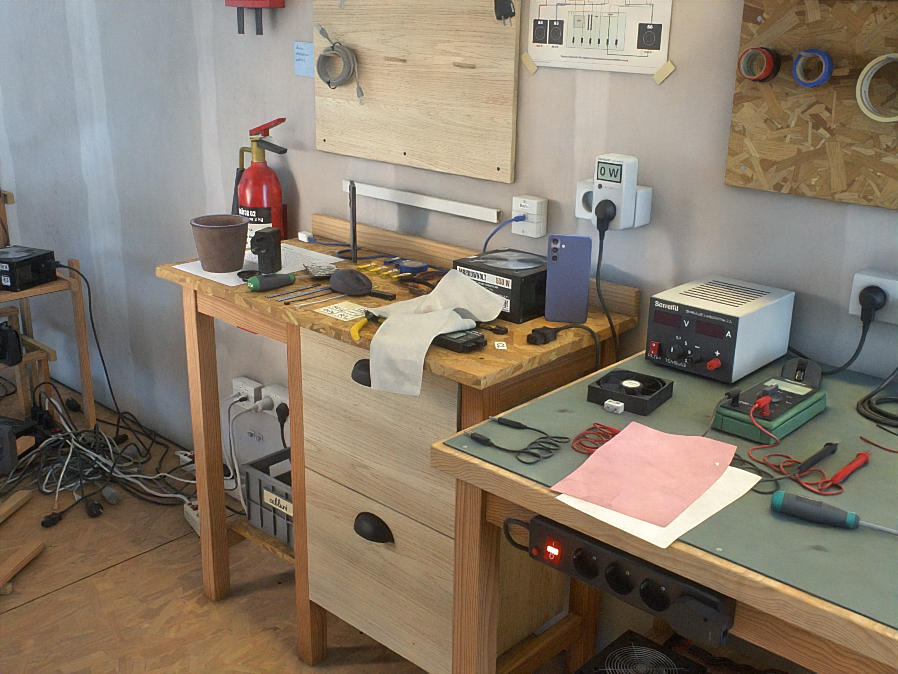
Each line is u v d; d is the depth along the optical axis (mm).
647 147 1754
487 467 1243
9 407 3395
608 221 1731
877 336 1556
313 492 1959
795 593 991
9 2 3203
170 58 2672
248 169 2397
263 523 2279
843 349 1597
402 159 2148
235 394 2741
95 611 2298
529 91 1898
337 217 2360
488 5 1898
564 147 1873
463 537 1345
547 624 2195
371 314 1775
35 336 3651
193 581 2419
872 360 1570
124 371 3251
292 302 1873
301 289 1949
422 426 1696
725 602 1057
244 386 2728
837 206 1551
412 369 1610
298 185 2431
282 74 2376
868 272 1512
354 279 1913
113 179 3019
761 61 1559
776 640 1061
